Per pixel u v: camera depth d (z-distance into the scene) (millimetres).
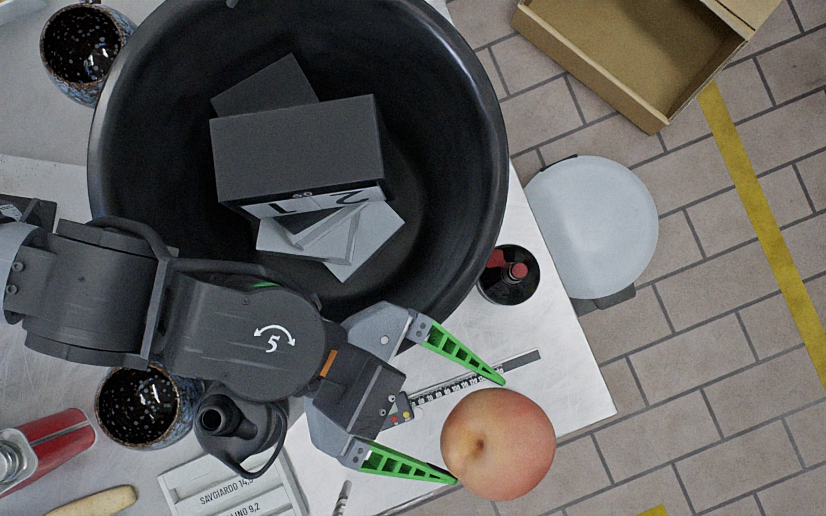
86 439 783
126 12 822
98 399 719
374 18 588
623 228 1277
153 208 617
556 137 1671
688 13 1665
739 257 1661
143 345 381
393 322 492
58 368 809
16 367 809
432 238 746
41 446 697
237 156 554
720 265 1661
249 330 374
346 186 556
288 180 548
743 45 1421
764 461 1646
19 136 817
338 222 723
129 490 795
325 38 643
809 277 1659
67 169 801
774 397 1650
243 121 556
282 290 380
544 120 1673
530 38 1662
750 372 1652
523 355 804
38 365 809
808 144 1669
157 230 614
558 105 1674
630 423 1649
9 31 821
